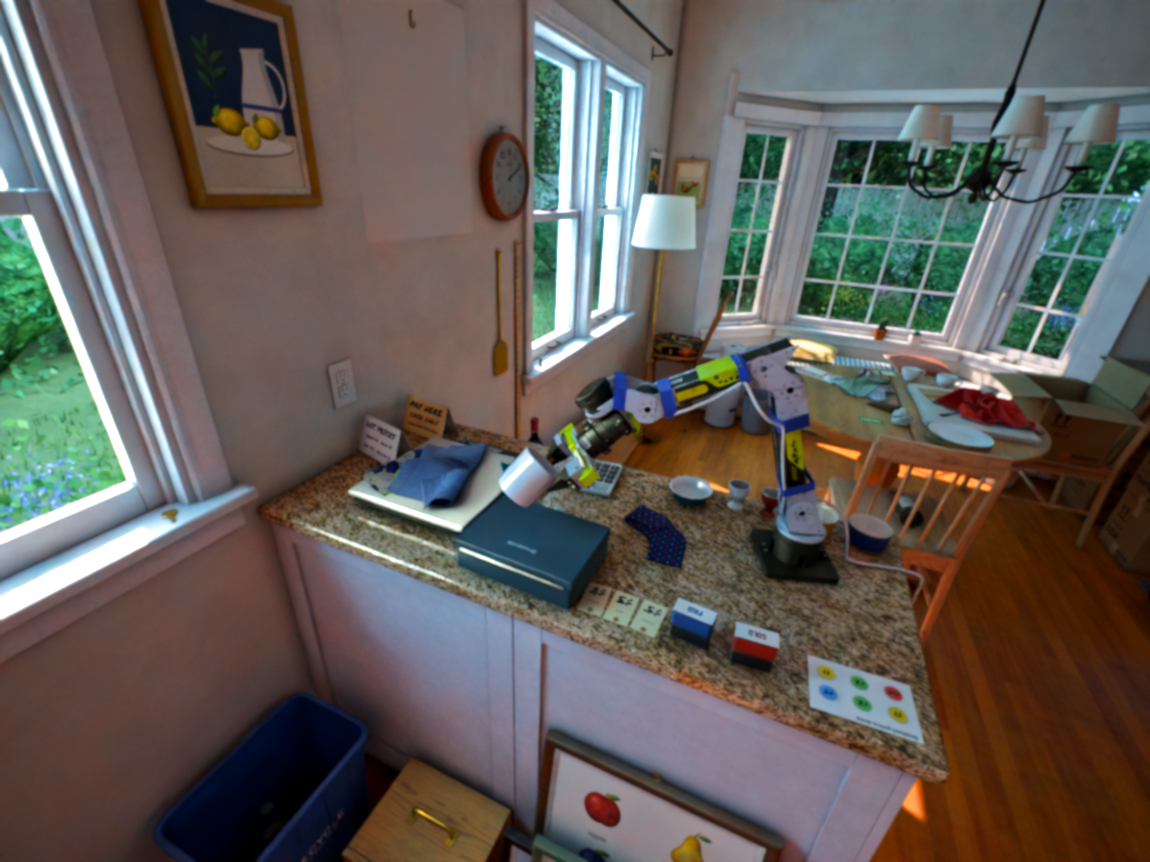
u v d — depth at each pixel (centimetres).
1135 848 140.2
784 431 89.8
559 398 263.3
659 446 344.2
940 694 181.2
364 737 122.1
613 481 127.5
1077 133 166.5
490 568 95.3
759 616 91.3
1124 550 251.5
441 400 169.7
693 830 94.8
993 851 138.0
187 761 112.2
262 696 127.4
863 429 201.0
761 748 84.1
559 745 101.9
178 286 90.4
